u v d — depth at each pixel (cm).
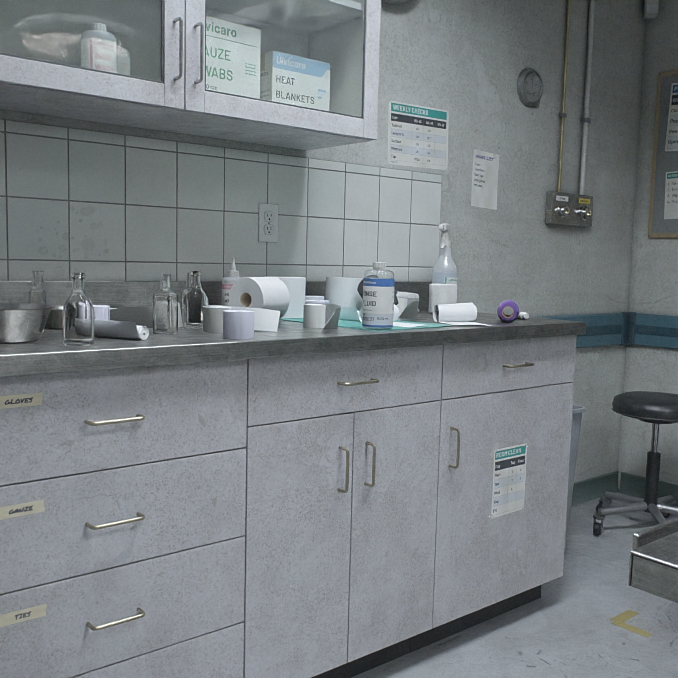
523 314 241.5
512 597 247.1
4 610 137.9
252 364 166.3
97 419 145.4
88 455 145.0
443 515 210.2
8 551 137.4
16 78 156.9
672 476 359.9
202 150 220.5
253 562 171.5
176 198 217.1
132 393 149.4
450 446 209.3
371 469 191.5
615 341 364.5
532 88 307.8
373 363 188.5
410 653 218.5
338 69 208.9
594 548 303.1
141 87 173.7
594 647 224.7
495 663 214.3
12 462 136.3
